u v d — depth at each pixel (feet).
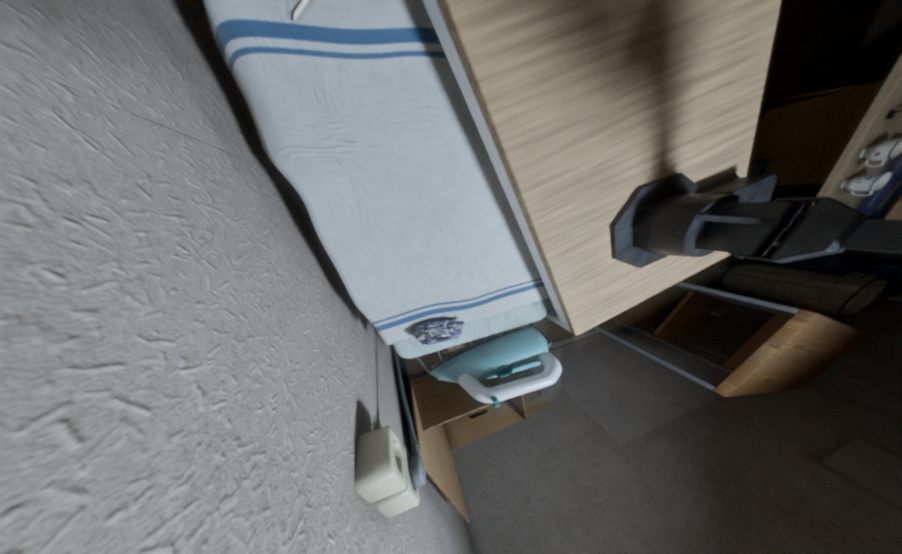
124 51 0.526
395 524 0.968
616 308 1.614
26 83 0.329
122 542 0.256
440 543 1.542
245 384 0.498
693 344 5.387
